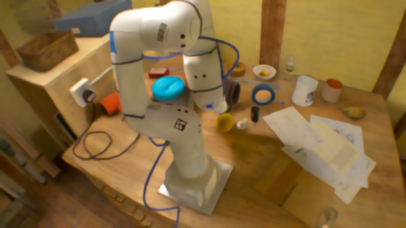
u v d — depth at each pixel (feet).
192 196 1.695
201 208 1.818
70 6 4.265
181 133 1.373
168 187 1.801
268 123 2.541
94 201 4.808
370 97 2.750
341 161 2.029
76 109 2.592
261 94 2.956
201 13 1.193
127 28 1.078
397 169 1.862
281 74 3.292
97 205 4.727
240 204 1.845
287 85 3.071
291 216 1.707
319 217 1.650
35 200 4.787
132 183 2.075
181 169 1.707
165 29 1.021
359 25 2.335
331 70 2.962
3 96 4.073
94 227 4.306
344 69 2.849
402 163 3.192
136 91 1.391
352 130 2.326
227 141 2.397
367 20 2.240
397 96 2.670
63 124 3.107
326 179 1.909
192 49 1.439
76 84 2.482
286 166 2.064
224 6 3.006
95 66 2.720
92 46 2.718
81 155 2.378
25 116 4.762
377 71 2.605
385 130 2.274
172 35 1.031
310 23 2.641
